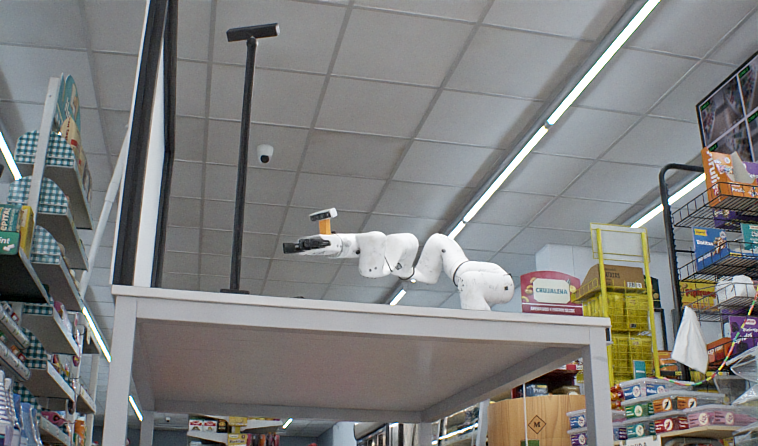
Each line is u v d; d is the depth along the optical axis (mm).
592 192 5539
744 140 3859
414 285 7593
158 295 1619
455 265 2630
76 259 3257
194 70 4096
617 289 4388
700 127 4251
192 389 2655
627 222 5994
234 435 8645
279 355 2128
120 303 1605
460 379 2446
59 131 3010
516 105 4426
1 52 3896
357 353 2098
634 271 4440
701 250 3132
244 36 1917
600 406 1767
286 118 4579
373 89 4280
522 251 6689
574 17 3652
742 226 3178
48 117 2867
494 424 3543
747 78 3858
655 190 5497
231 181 5393
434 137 4792
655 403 2696
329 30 3773
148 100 1758
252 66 1880
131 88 4254
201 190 5520
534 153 4971
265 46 3896
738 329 2988
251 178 5347
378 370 2312
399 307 1729
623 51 3904
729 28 3689
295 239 6437
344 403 2896
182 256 6844
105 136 4761
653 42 3823
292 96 4349
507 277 2524
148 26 1821
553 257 6465
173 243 6538
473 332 1759
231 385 2569
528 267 7085
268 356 2142
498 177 5200
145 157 1712
